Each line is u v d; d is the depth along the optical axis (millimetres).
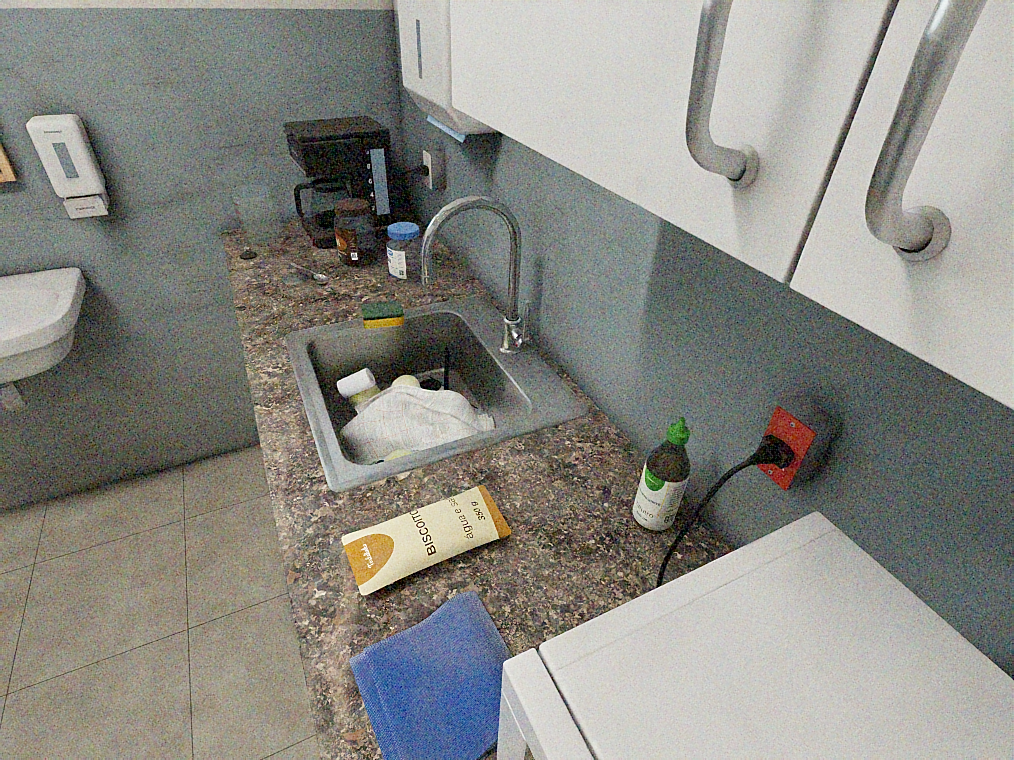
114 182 1530
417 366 1418
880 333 230
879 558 610
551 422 1038
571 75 380
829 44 220
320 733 607
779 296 646
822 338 608
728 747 372
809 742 376
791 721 386
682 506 890
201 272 1770
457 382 1412
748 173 266
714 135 283
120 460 2012
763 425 716
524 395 1107
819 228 243
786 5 232
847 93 218
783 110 245
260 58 1519
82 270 1616
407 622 715
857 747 374
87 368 1778
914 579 578
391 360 1373
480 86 509
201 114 1532
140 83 1433
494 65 475
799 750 371
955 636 441
